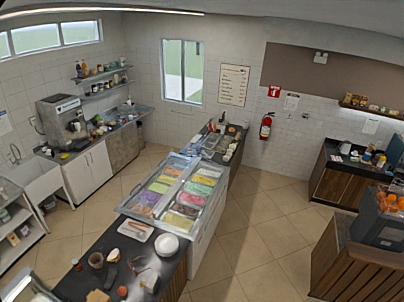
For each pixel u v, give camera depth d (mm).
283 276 2581
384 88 2973
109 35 3741
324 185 3459
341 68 3077
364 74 2994
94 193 3602
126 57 4286
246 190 3902
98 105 3958
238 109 4001
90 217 3169
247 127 3984
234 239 3021
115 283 1572
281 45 3229
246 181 4117
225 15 3288
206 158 3098
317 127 3632
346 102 3172
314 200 3711
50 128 2894
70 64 3175
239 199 3698
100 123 3830
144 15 3724
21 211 2523
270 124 3776
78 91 3458
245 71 3607
